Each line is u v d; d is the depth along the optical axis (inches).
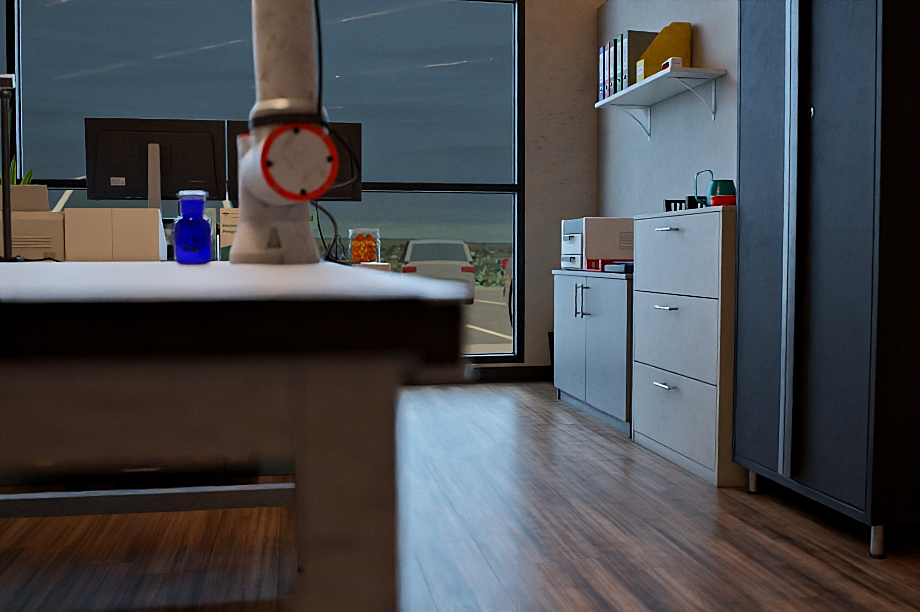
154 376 14.93
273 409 15.34
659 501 113.84
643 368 145.77
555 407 184.69
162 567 89.43
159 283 18.99
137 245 126.79
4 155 80.79
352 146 144.81
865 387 90.24
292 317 14.93
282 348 14.93
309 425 15.48
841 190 93.87
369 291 15.20
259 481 124.12
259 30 51.49
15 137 197.00
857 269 91.35
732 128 153.19
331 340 15.07
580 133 221.40
